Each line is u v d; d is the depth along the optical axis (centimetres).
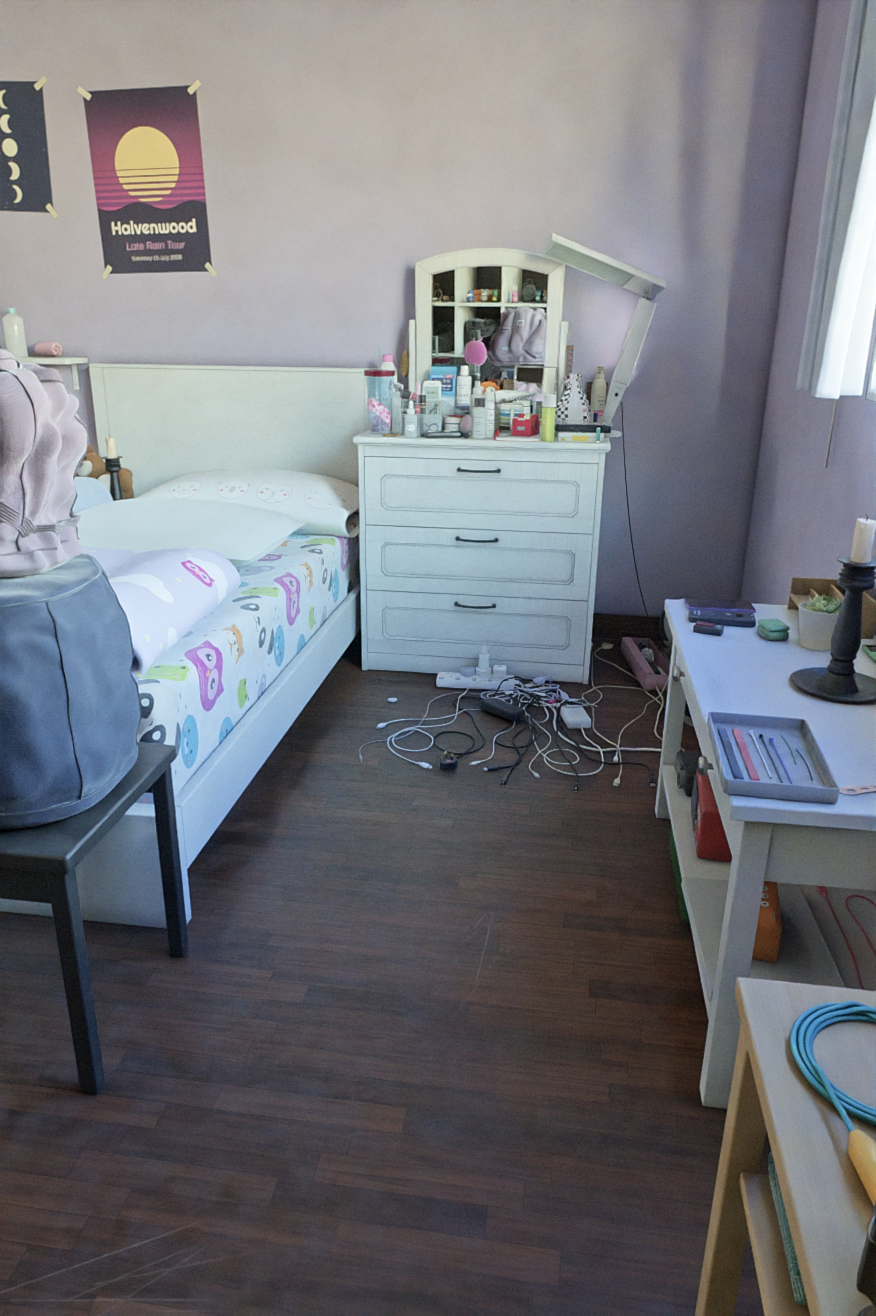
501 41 298.0
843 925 163.5
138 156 325.9
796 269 288.8
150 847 178.0
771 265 308.5
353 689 306.8
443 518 301.5
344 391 337.5
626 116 300.0
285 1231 123.2
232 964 174.5
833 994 92.2
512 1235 123.0
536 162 308.3
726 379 322.6
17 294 349.0
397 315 331.4
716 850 181.4
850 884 128.0
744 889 129.8
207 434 350.6
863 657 178.6
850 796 125.2
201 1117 140.8
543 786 243.5
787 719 144.2
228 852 211.4
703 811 179.9
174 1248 120.8
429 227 320.0
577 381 309.5
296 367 337.5
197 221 330.5
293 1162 133.4
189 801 183.0
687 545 344.2
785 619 201.5
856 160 184.2
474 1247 121.4
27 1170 131.6
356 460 345.6
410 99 307.4
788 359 292.2
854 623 156.6
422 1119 140.9
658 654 328.0
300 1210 126.2
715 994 138.7
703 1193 129.4
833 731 145.5
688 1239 122.8
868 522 151.7
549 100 301.6
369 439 294.2
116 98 320.5
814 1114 78.1
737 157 299.3
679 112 297.4
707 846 181.5
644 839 218.8
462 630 314.7
